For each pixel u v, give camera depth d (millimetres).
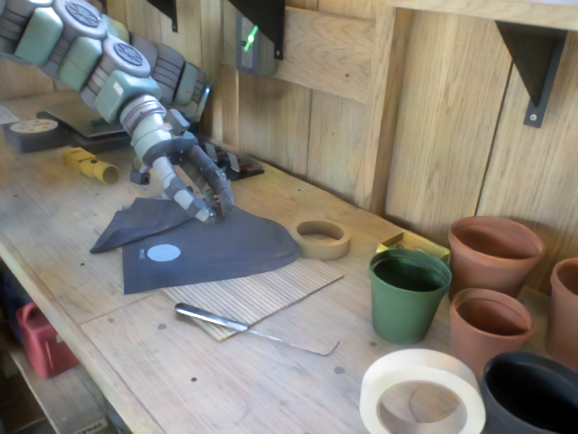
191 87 945
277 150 1190
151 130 657
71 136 1170
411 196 941
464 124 820
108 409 1298
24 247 800
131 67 682
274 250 810
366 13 897
